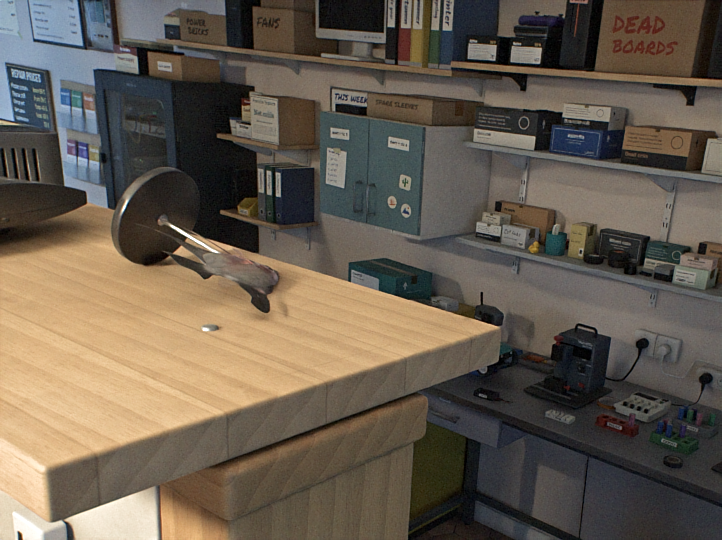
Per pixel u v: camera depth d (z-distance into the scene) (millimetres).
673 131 2538
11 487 256
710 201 2750
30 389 290
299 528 329
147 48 3931
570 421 2661
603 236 2937
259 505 303
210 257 422
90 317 368
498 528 3672
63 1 4765
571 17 2587
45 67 5079
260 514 310
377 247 3745
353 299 429
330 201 3263
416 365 358
